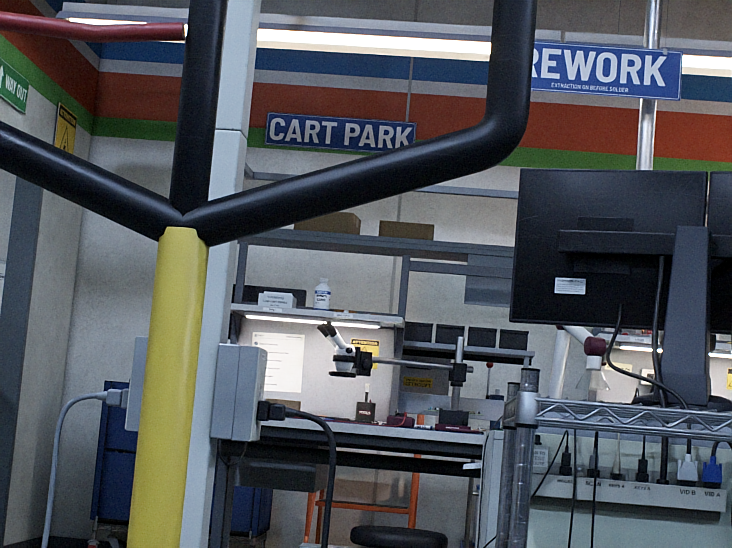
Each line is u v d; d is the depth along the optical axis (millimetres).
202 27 846
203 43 846
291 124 8271
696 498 2351
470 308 8087
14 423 7294
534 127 8186
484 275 5244
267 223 834
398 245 5400
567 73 5341
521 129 831
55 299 7890
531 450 1844
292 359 5265
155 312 828
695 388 2468
